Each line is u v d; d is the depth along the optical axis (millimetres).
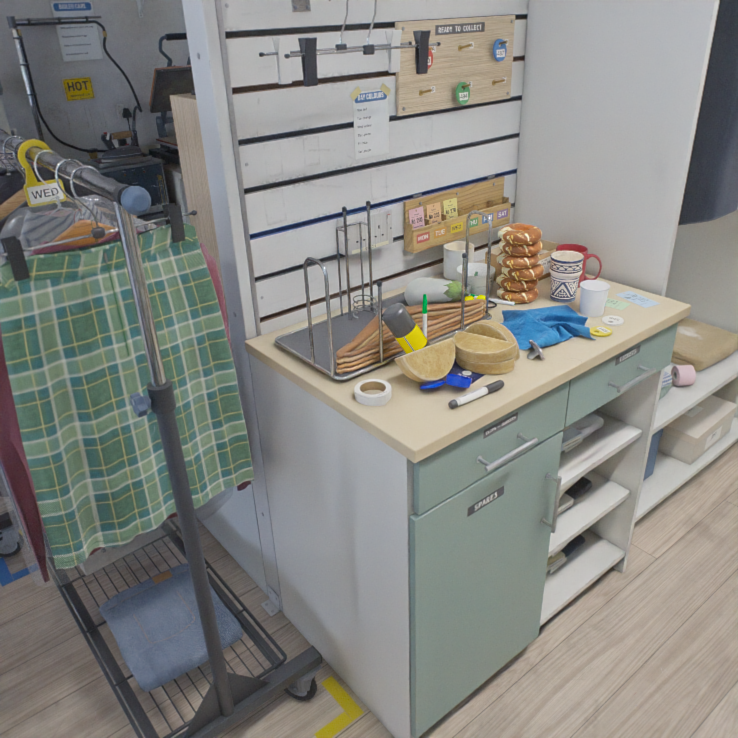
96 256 1146
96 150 3620
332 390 1353
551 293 1711
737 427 2610
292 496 1661
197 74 1347
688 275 2634
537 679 1777
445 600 1429
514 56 1805
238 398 1432
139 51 3808
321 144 1521
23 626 1988
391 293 1793
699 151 1686
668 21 1509
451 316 1526
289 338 1542
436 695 1553
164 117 3864
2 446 1233
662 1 1505
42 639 1944
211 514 2239
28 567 2198
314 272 1634
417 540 1283
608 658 1826
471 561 1441
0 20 3353
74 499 1278
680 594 2012
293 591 1870
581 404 1507
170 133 4079
